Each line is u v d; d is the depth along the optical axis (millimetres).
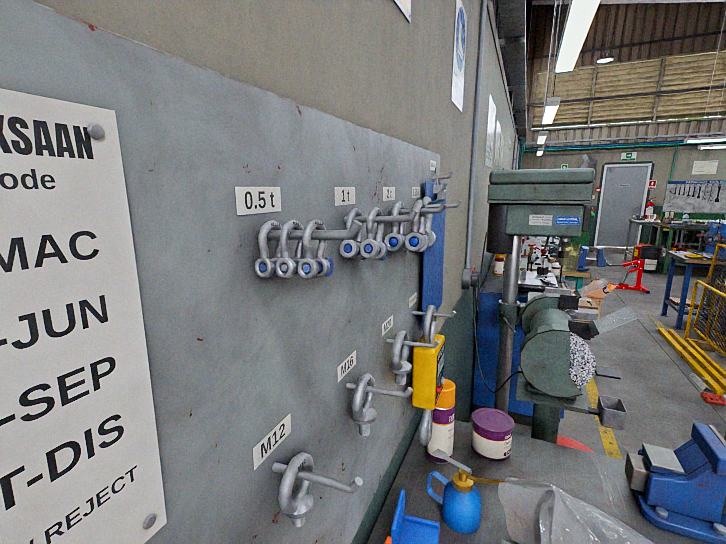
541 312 1481
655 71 9089
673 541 765
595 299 4439
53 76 182
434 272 951
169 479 262
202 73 260
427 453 984
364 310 572
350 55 528
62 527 200
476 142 1686
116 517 227
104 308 209
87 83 195
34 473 186
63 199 187
